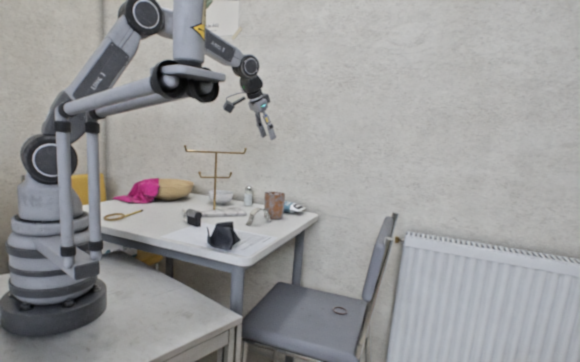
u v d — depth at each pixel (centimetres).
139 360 66.8
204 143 173.6
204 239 108.3
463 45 124.6
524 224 125.1
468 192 130.7
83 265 59.2
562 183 119.0
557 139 117.8
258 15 153.0
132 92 40.6
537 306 118.7
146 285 97.2
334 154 148.7
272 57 153.3
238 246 104.1
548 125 118.2
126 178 197.6
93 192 59.4
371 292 96.4
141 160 191.3
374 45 136.2
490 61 122.1
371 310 97.5
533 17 115.7
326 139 149.1
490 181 127.4
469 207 131.3
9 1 147.3
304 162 154.5
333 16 140.7
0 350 66.9
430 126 132.5
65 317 73.2
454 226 134.3
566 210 119.7
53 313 72.1
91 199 59.6
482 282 124.3
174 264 192.8
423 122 133.3
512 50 119.2
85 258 61.9
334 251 155.0
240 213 139.4
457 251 126.0
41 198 70.9
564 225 120.5
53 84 168.5
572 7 111.4
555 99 116.5
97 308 79.3
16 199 160.5
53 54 166.6
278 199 135.3
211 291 185.4
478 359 128.5
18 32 151.9
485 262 123.0
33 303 73.2
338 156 148.1
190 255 108.7
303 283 163.3
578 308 114.5
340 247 153.6
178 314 83.7
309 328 113.6
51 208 71.9
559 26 113.4
